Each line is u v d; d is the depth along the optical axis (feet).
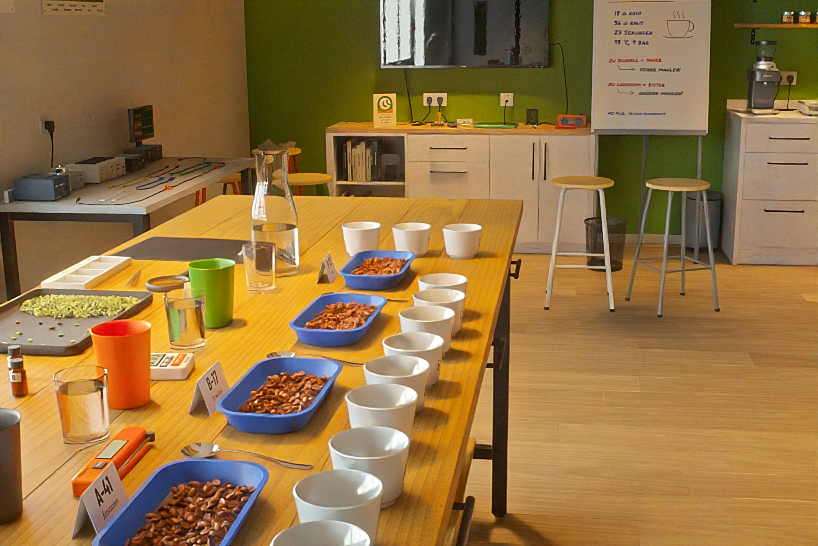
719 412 12.512
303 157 22.929
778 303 17.337
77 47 14.716
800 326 16.007
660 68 19.963
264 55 22.520
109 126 15.859
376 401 4.033
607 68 20.115
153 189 13.434
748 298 17.674
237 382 4.368
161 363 4.731
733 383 13.513
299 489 3.151
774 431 11.897
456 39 21.516
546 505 10.152
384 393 4.033
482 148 20.799
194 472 3.574
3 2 12.652
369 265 6.644
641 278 19.143
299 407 4.201
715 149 21.532
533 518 9.886
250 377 4.480
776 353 14.714
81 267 6.722
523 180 20.825
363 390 4.008
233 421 4.063
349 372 4.797
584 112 21.767
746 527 9.628
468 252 7.046
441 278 5.807
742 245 19.975
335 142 21.452
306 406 4.274
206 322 5.503
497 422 9.672
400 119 22.399
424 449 3.917
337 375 4.453
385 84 22.269
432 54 21.665
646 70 20.006
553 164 20.657
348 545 2.896
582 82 21.627
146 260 7.141
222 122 21.150
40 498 3.520
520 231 21.080
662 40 19.916
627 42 20.019
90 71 15.153
